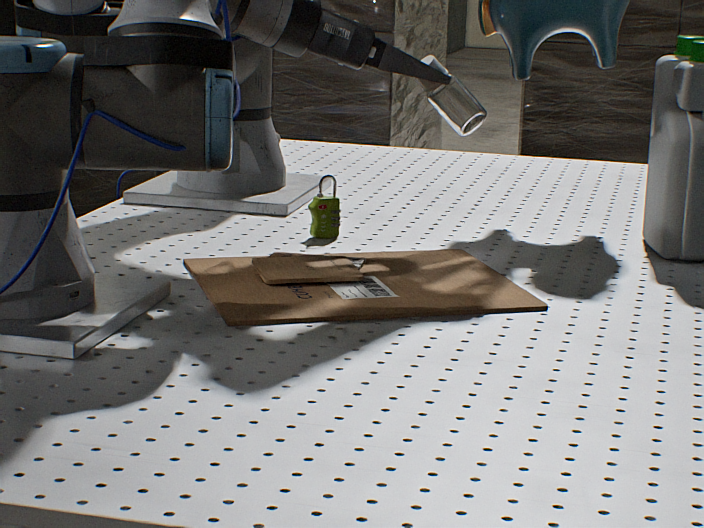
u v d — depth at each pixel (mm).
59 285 1077
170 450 846
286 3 1320
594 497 796
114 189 4369
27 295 1059
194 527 739
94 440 858
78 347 1015
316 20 1331
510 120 8059
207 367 1005
